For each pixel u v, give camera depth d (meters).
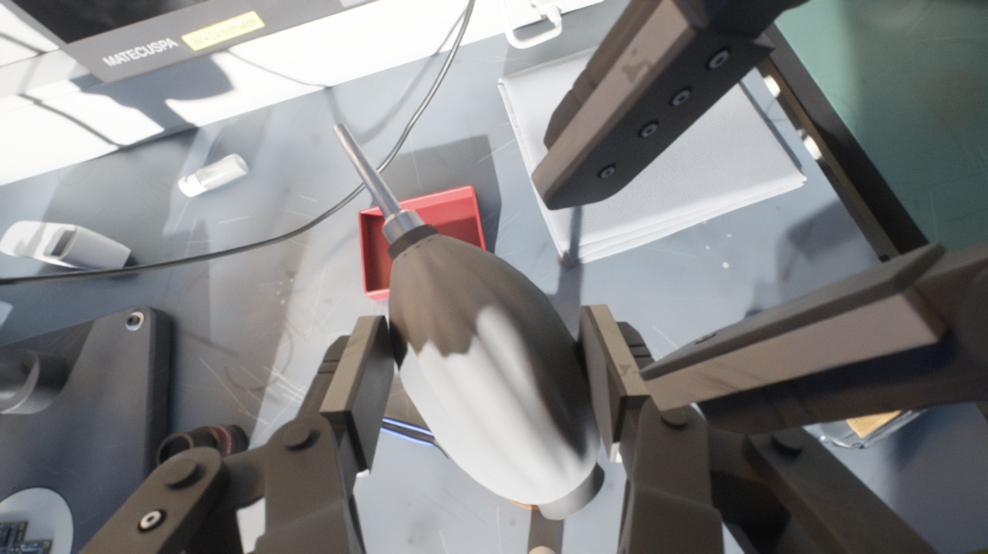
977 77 0.377
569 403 0.111
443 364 0.107
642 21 0.059
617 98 0.060
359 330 0.110
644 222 0.366
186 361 0.390
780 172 0.366
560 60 0.415
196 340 0.396
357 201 0.423
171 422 0.373
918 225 0.342
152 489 0.072
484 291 0.109
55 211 0.473
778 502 0.076
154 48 0.250
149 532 0.066
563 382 0.111
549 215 0.381
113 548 0.064
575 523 0.305
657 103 0.061
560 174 0.072
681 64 0.054
